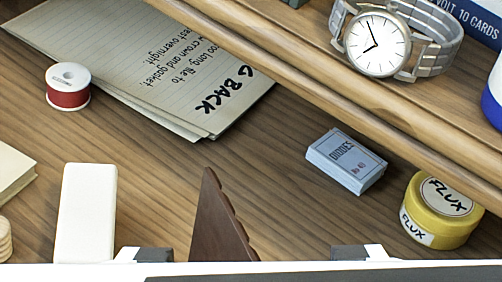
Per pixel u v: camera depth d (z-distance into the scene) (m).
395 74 0.361
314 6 0.406
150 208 0.529
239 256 0.374
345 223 0.549
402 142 0.367
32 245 0.491
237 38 0.402
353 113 0.376
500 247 0.556
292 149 0.595
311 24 0.394
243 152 0.584
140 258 0.207
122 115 0.591
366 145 0.612
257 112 0.620
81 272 0.163
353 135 0.619
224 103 0.613
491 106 0.353
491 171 0.343
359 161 0.579
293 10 0.400
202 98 0.614
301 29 0.389
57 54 0.626
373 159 0.583
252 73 0.650
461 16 0.407
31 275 0.161
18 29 0.639
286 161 0.584
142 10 0.689
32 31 0.641
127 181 0.543
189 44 0.665
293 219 0.543
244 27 0.392
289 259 0.517
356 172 0.570
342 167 0.571
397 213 0.564
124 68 0.627
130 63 0.633
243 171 0.569
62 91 0.571
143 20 0.679
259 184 0.562
